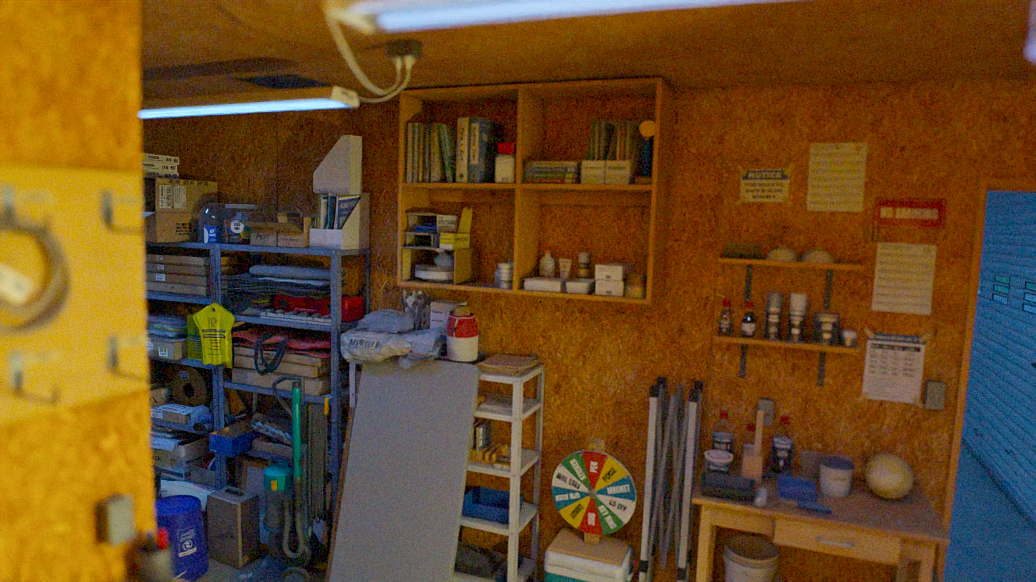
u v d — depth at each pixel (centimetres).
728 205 284.6
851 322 270.6
